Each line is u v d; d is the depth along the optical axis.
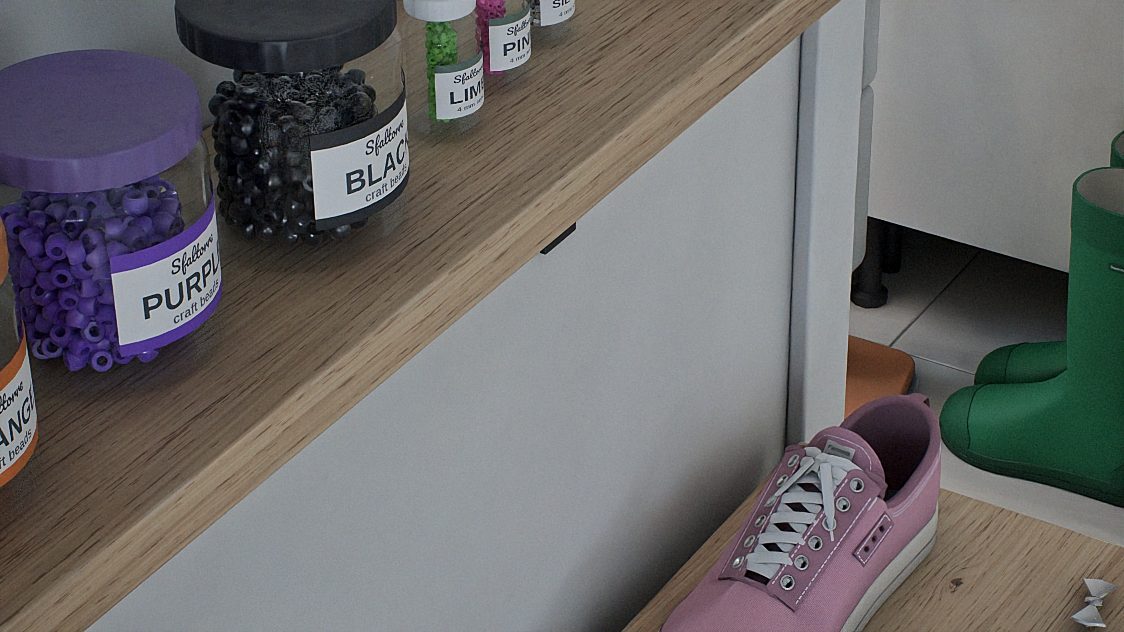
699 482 1.668
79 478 0.919
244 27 0.988
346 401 0.990
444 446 1.378
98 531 0.894
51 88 0.950
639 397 1.561
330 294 1.015
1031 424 3.102
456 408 1.378
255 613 1.267
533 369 1.439
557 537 1.519
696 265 1.578
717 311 1.621
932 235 3.607
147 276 0.936
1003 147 3.202
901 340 3.395
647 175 1.491
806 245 1.683
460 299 1.041
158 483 0.916
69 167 0.908
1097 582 1.593
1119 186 2.992
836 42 1.627
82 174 0.909
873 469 1.556
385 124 1.015
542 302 1.427
